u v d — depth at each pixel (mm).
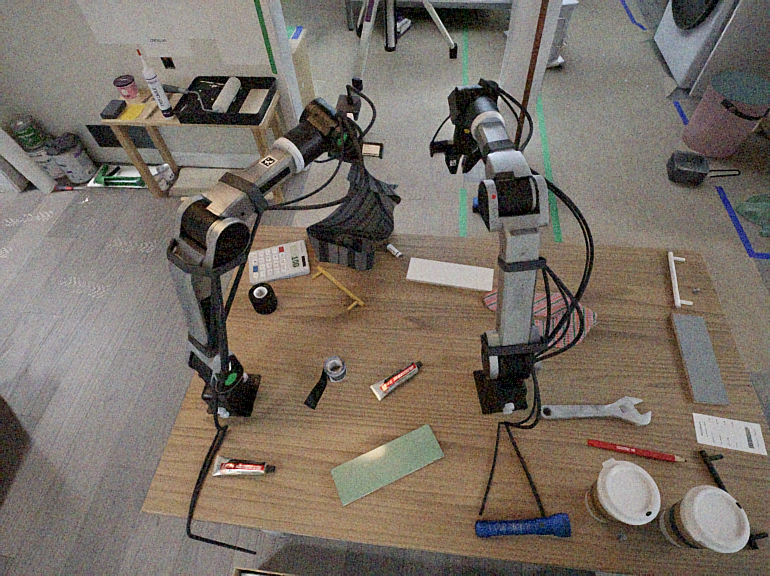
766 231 2018
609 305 969
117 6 1818
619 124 2564
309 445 819
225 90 1914
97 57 2021
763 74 2542
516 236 633
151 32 1896
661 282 999
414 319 970
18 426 1635
